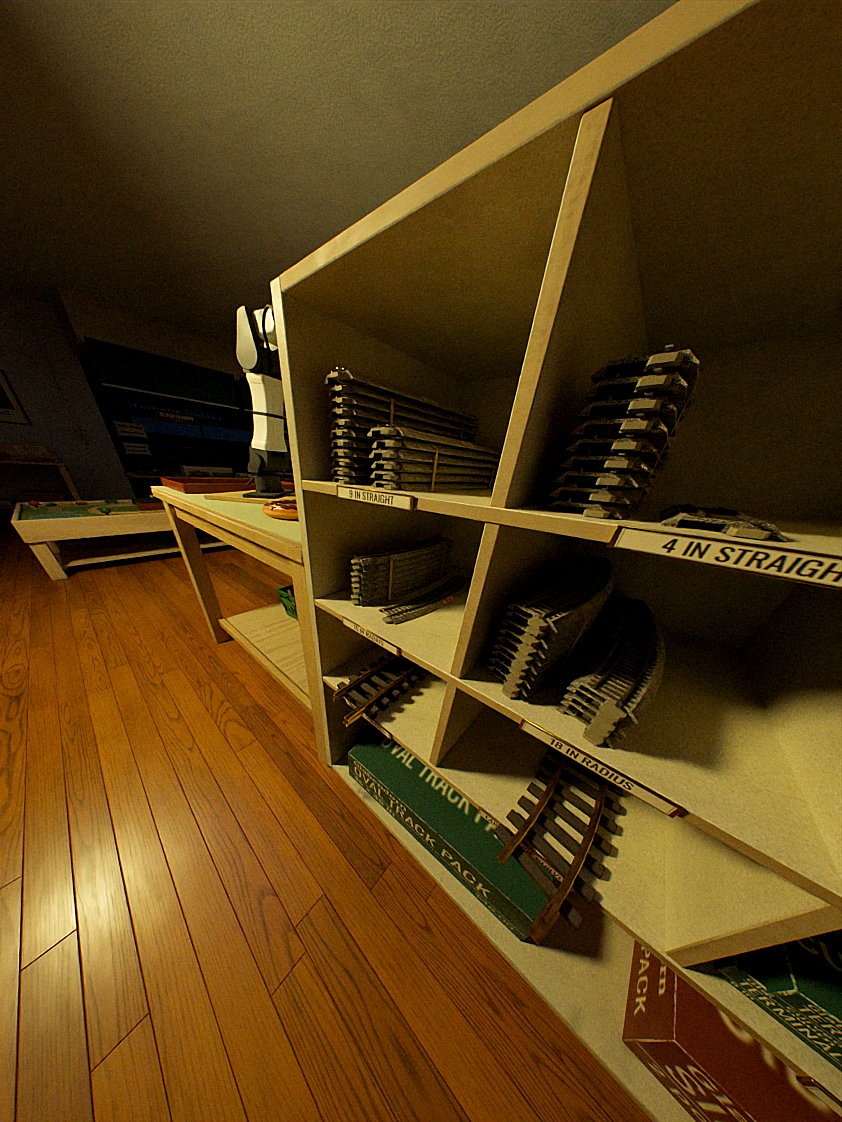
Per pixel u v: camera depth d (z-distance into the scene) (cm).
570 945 42.4
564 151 12.4
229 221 159.8
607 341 20.1
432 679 50.8
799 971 19.1
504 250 18.2
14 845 55.7
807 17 8.5
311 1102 35.1
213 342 318.7
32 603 139.8
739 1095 27.1
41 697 88.5
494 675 28.0
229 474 388.0
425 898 52.5
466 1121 34.7
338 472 30.0
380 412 30.1
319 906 50.7
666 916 24.5
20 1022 38.8
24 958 43.6
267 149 121.2
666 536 13.5
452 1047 39.1
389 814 56.9
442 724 31.6
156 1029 38.9
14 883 50.9
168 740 78.0
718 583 35.0
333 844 59.0
